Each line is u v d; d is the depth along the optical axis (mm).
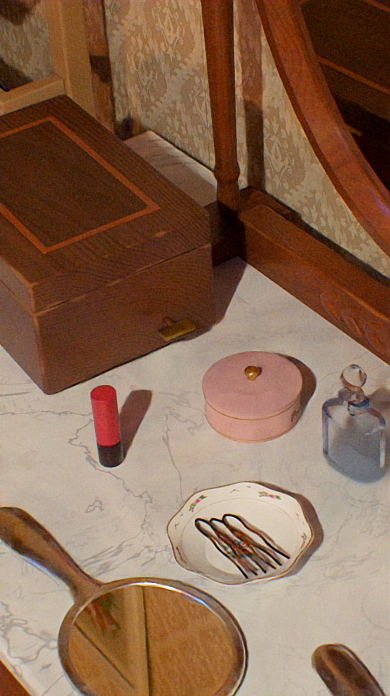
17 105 1578
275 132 1475
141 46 1612
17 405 1301
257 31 1432
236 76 1491
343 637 1092
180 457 1241
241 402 1237
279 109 1454
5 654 1103
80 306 1265
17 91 1583
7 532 1178
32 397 1307
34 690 1079
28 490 1223
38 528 1180
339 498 1196
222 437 1256
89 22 1680
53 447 1259
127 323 1301
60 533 1185
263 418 1233
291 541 1148
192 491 1211
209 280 1325
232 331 1358
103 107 1732
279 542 1154
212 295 1336
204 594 1120
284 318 1368
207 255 1310
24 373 1332
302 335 1348
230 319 1371
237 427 1241
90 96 1618
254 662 1080
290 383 1251
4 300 1293
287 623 1105
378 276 1434
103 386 1209
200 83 1548
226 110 1375
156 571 1150
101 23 1660
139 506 1202
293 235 1382
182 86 1578
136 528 1185
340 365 1315
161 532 1180
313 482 1211
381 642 1087
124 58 1650
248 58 1462
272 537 1161
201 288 1325
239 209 1446
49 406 1297
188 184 1537
